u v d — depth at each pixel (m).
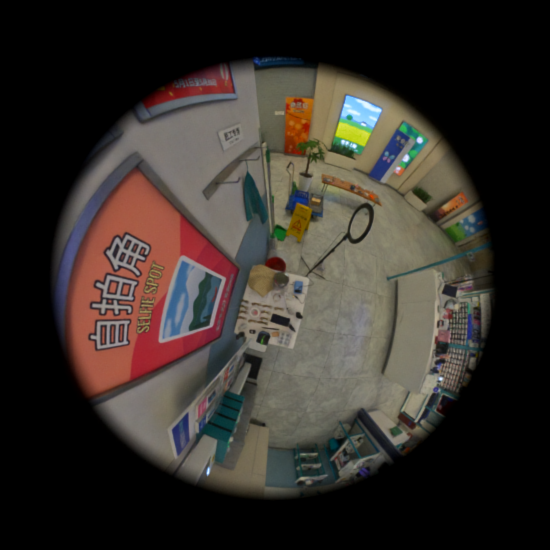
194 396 0.360
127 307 0.126
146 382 0.138
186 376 0.325
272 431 0.975
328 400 1.120
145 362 0.152
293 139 2.077
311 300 1.546
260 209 0.648
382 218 1.904
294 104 0.969
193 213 0.269
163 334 0.229
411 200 1.988
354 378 1.187
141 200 0.109
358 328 1.400
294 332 0.782
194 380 0.380
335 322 1.451
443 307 0.598
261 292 0.839
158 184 0.122
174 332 0.275
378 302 1.469
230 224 0.502
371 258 1.661
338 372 1.249
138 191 0.095
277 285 0.799
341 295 1.540
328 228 1.824
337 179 1.640
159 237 0.184
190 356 0.344
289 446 0.817
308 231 1.816
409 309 1.080
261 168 0.580
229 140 0.230
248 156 0.385
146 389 0.128
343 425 0.892
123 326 0.112
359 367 1.231
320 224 1.849
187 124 0.087
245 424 0.559
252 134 0.313
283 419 1.060
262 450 0.520
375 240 1.751
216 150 0.218
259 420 1.062
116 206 0.068
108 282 0.084
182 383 0.292
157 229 0.172
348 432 0.786
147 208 0.129
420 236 1.785
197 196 0.254
